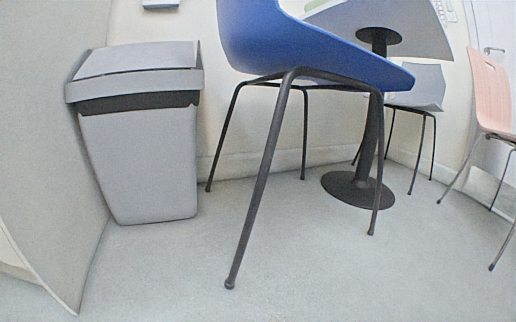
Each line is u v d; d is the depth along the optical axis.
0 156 0.081
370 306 0.230
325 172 0.915
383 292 0.251
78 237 0.281
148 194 0.449
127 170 0.401
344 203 0.622
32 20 0.080
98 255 0.331
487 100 0.231
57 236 0.205
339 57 0.245
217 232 0.483
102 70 0.298
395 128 1.104
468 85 0.421
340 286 0.299
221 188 0.733
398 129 1.079
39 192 0.178
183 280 0.322
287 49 0.252
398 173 0.899
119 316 0.203
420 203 0.559
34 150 0.172
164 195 0.468
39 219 0.163
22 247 0.097
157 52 0.376
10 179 0.103
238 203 0.631
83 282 0.236
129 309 0.226
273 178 0.838
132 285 0.283
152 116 0.376
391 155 1.156
